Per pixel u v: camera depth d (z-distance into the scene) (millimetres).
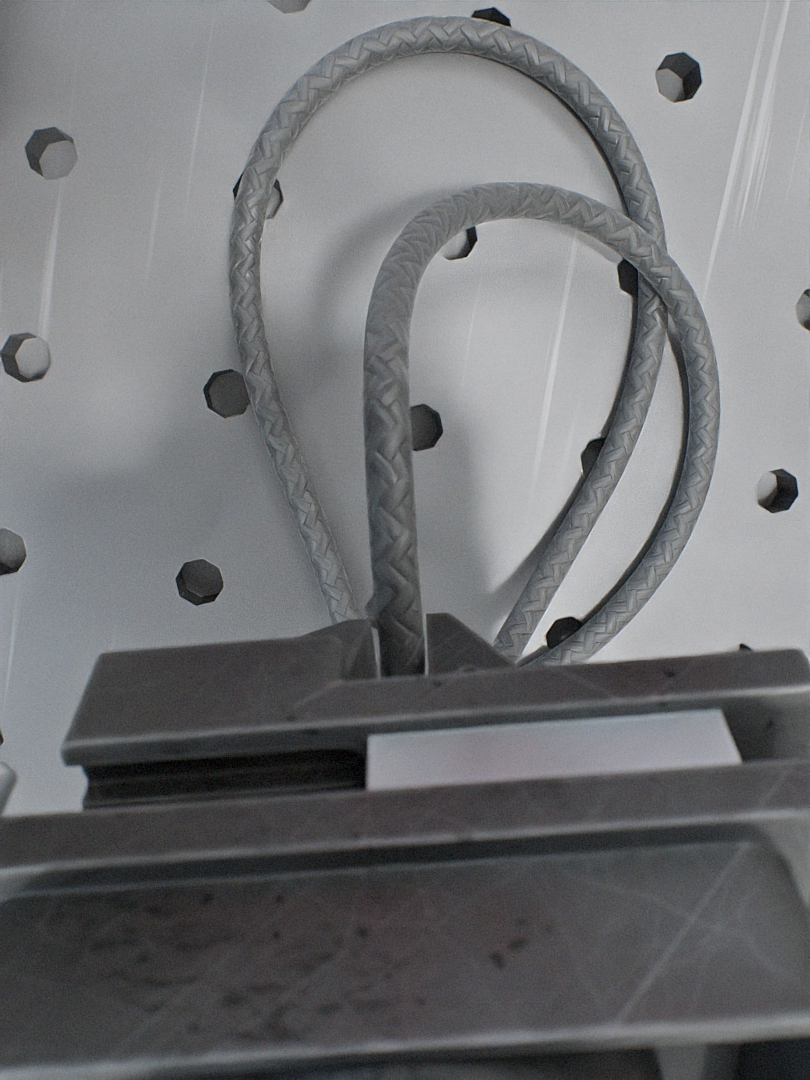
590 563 260
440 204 189
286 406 246
